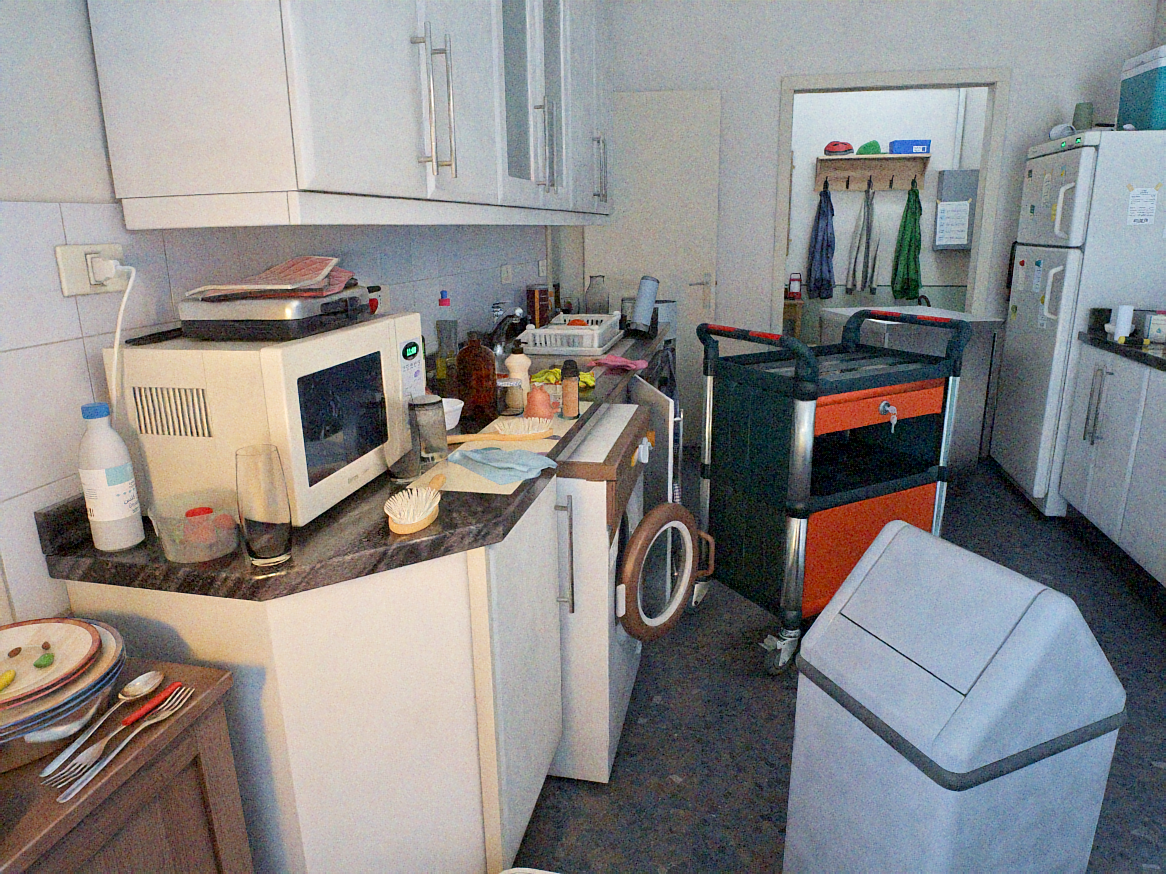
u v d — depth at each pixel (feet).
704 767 6.352
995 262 13.997
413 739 4.048
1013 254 13.894
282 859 3.869
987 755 3.338
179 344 3.800
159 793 2.870
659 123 14.039
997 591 3.564
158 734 2.773
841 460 8.752
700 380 15.242
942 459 8.170
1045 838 3.712
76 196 3.686
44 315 3.520
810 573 7.565
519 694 4.693
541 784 5.347
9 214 3.317
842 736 3.987
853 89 13.936
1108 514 9.557
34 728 2.538
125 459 3.541
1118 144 9.922
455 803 4.301
